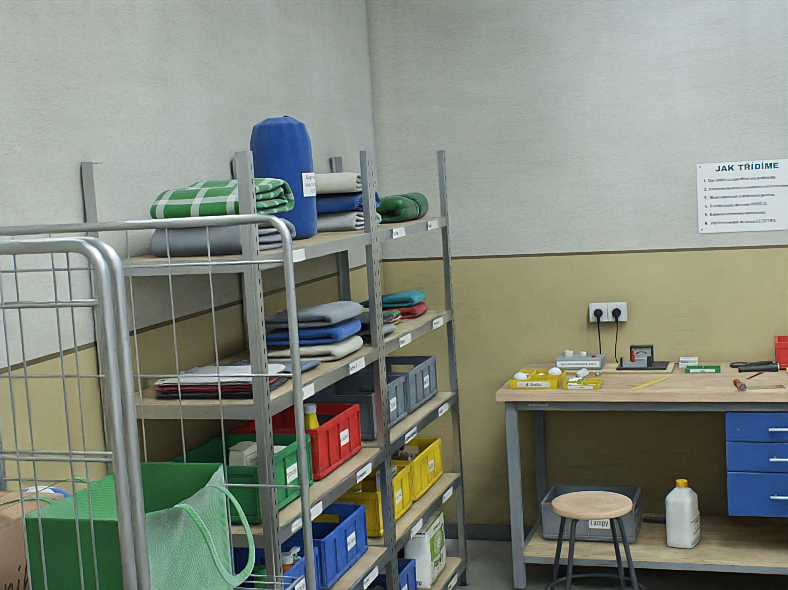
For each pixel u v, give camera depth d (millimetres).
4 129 2935
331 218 4236
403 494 4547
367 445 4190
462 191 5594
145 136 3598
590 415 5541
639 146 5320
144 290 3571
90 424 3272
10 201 2951
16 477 2948
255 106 4376
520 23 5413
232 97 4190
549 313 5540
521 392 4895
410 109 5621
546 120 5432
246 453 3493
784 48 5085
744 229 5223
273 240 3415
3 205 2924
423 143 5622
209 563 2367
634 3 5250
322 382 3574
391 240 5731
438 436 5782
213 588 2372
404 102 5625
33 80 3056
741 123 5176
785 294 5209
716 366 5116
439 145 5600
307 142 3818
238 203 3233
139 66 3574
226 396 3287
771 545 4913
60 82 3172
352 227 4200
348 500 4304
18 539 2286
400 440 4302
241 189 3106
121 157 3462
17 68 2992
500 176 5529
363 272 5490
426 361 4894
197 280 3902
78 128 3250
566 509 4330
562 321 5526
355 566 3993
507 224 5548
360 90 5510
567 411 5572
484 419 5700
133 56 3541
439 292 5690
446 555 5579
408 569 4582
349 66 5372
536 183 5482
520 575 5027
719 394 4652
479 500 5759
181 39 3835
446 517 5822
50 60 3130
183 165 3828
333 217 4238
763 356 5270
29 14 3046
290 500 3488
